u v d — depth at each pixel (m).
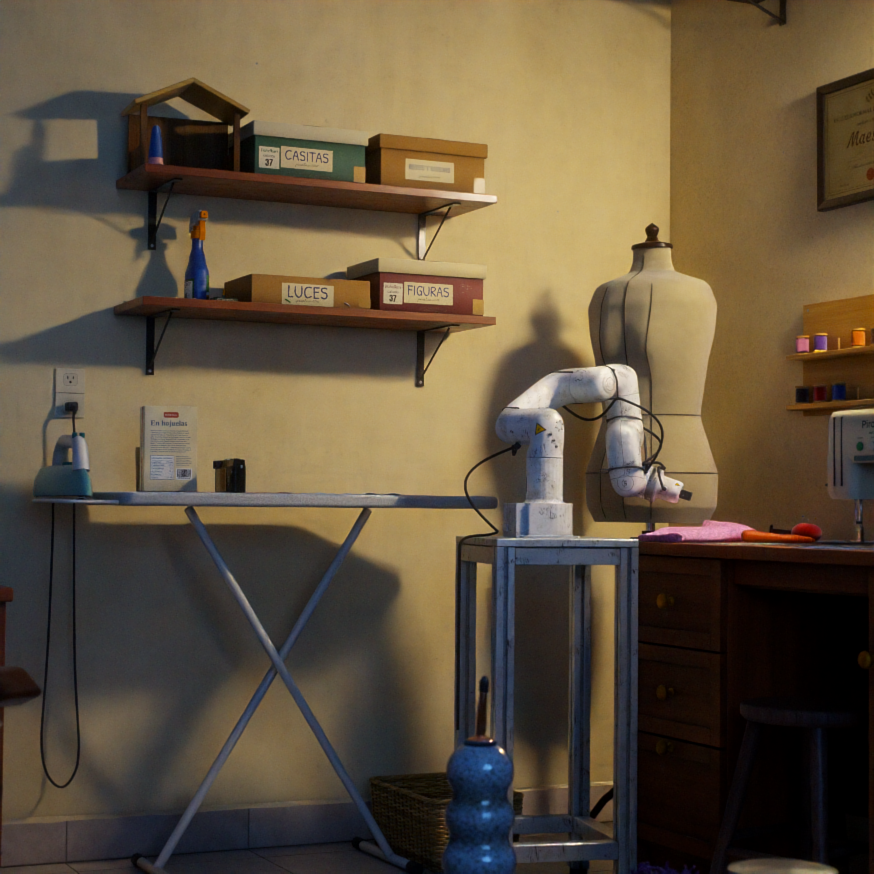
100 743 4.242
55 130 4.244
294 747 4.446
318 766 4.471
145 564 4.302
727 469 4.678
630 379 4.114
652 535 4.029
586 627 4.109
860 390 4.174
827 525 4.296
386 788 4.336
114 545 4.272
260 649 4.417
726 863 3.610
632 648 3.796
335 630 4.502
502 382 4.724
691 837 3.886
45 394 4.214
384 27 4.614
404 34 4.637
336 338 4.529
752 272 4.600
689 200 4.874
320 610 4.487
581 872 4.085
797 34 4.455
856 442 3.701
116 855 4.242
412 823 4.206
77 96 4.269
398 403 4.596
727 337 4.694
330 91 4.545
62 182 4.247
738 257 4.658
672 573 3.987
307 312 4.227
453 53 4.695
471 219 4.701
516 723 4.709
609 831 3.900
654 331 4.317
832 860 3.902
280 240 4.475
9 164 4.196
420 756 4.589
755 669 3.834
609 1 4.901
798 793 3.870
